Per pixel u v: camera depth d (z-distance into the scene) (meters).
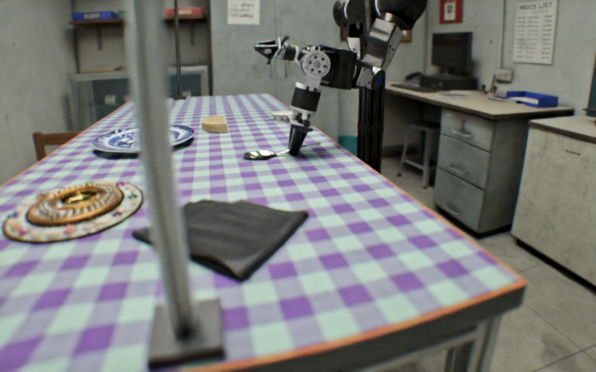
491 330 0.318
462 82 2.398
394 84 2.616
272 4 2.166
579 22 1.651
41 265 0.320
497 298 0.289
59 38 1.955
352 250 0.373
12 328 0.243
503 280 0.305
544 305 1.226
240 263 0.326
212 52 2.123
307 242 0.391
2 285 0.289
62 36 2.001
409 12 0.805
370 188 0.546
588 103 1.644
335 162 0.675
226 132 0.909
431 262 0.344
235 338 0.246
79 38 2.223
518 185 1.730
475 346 0.315
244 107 1.311
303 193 0.529
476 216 1.709
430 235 0.398
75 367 0.212
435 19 2.905
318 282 0.318
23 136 1.505
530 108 1.703
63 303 0.270
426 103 3.044
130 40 0.183
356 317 0.270
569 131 1.325
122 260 0.340
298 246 0.382
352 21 0.988
